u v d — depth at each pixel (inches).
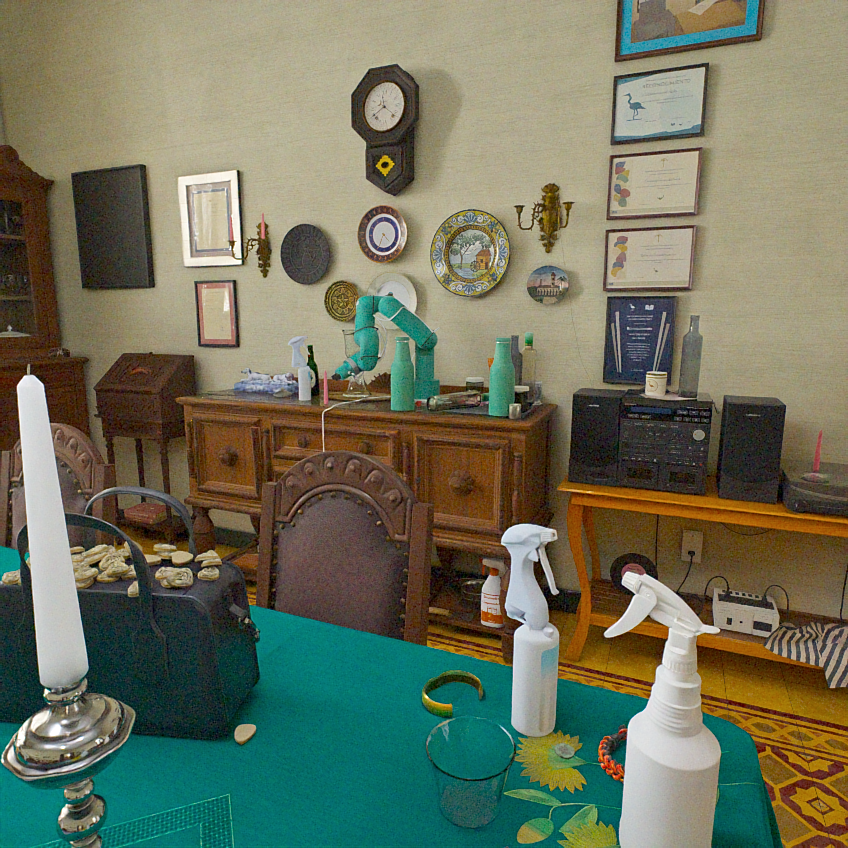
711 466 88.17
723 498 76.15
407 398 86.11
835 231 77.53
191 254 119.87
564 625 96.05
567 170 89.35
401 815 24.39
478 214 94.07
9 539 62.05
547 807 24.79
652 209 85.29
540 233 92.43
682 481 78.82
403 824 23.95
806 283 79.74
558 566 100.19
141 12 115.39
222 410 98.60
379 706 31.21
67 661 17.61
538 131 90.07
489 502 82.56
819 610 85.58
